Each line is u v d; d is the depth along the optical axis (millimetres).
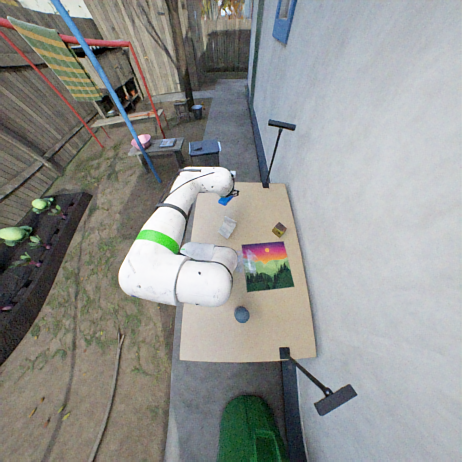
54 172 2460
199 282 291
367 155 451
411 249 325
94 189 2340
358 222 519
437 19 293
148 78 3967
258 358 696
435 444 292
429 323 282
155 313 1493
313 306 837
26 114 2084
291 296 834
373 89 396
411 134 312
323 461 615
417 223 310
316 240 829
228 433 792
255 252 954
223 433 829
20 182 1987
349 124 514
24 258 1391
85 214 2091
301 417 814
